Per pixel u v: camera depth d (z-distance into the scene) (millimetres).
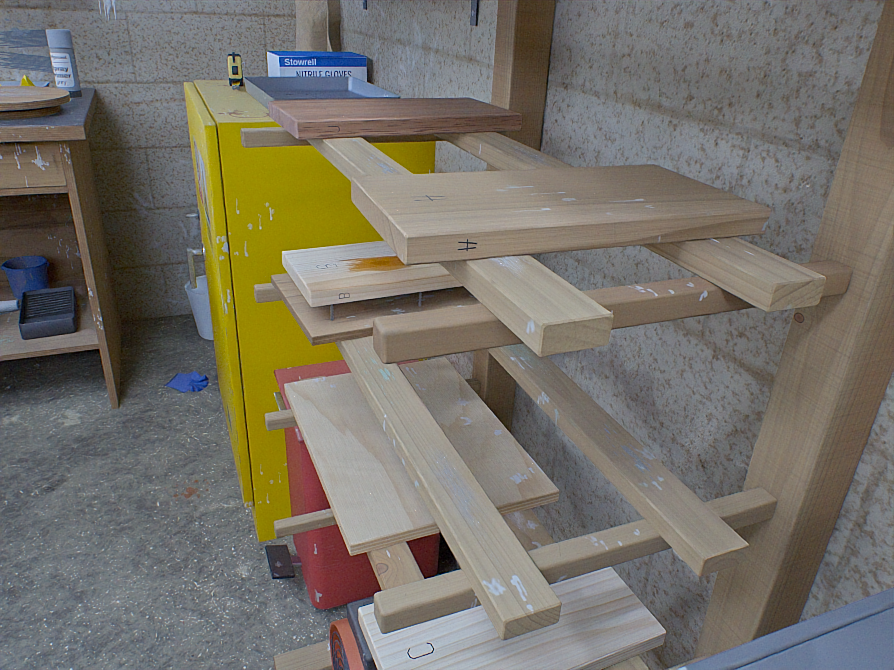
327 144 740
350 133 765
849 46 562
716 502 604
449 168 1370
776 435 605
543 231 443
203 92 1561
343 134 762
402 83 1559
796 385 578
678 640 875
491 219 448
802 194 621
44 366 2386
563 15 934
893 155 477
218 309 1572
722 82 691
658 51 771
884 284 506
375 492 872
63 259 2491
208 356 2502
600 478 997
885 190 486
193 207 2641
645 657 949
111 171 2481
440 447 625
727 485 758
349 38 1910
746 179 678
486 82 1172
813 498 595
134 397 2237
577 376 1020
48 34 2032
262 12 2449
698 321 767
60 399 2207
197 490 1845
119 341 2500
